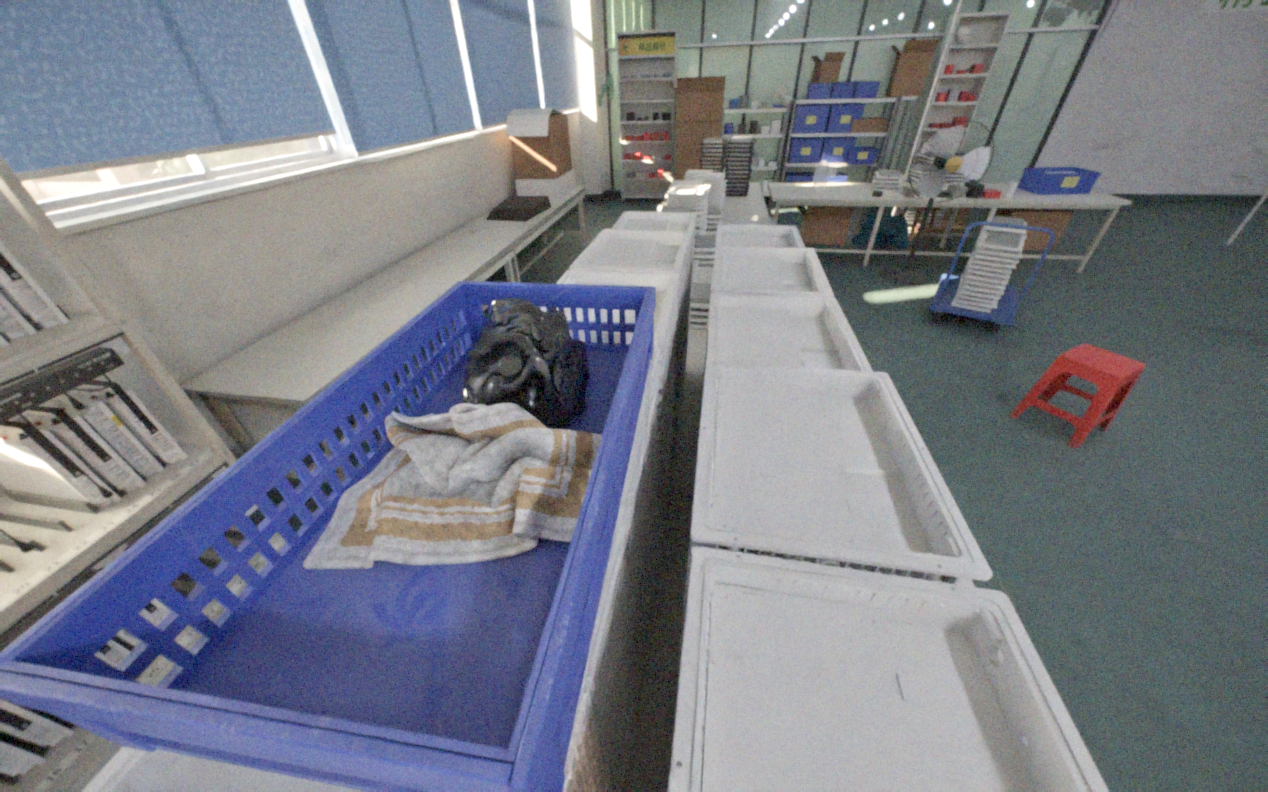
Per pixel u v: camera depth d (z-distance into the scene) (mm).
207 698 215
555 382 513
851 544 439
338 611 358
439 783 202
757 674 367
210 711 210
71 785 1223
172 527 301
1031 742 324
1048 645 1716
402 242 3518
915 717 352
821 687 358
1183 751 1441
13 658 233
